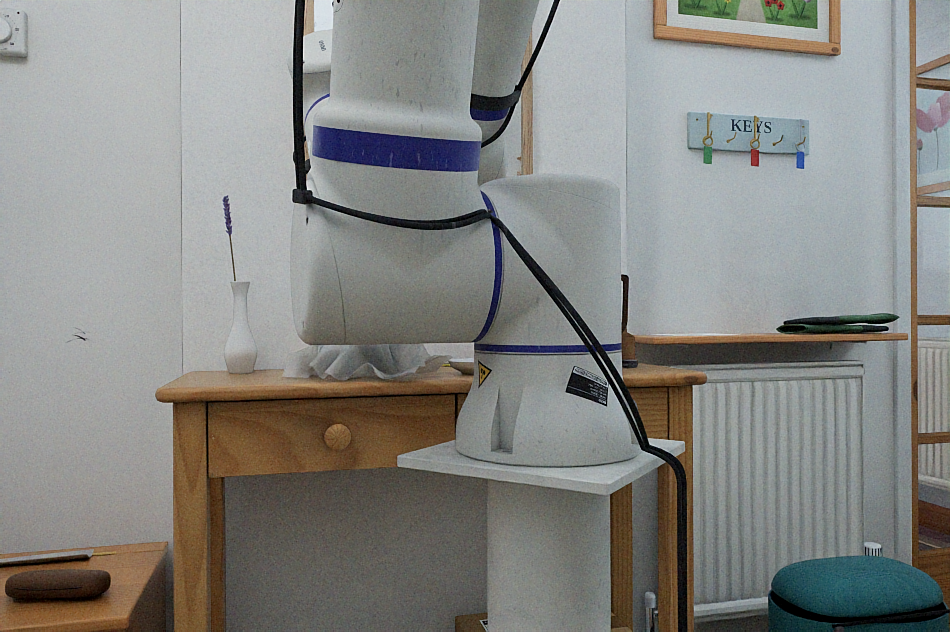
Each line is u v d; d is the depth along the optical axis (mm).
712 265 1745
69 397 1398
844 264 1839
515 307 684
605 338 710
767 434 1687
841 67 1837
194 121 1323
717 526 1657
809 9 1802
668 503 1216
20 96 1377
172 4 1444
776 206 1790
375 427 1091
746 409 1671
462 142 627
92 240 1408
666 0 1694
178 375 1447
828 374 1727
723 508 1656
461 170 635
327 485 1382
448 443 799
